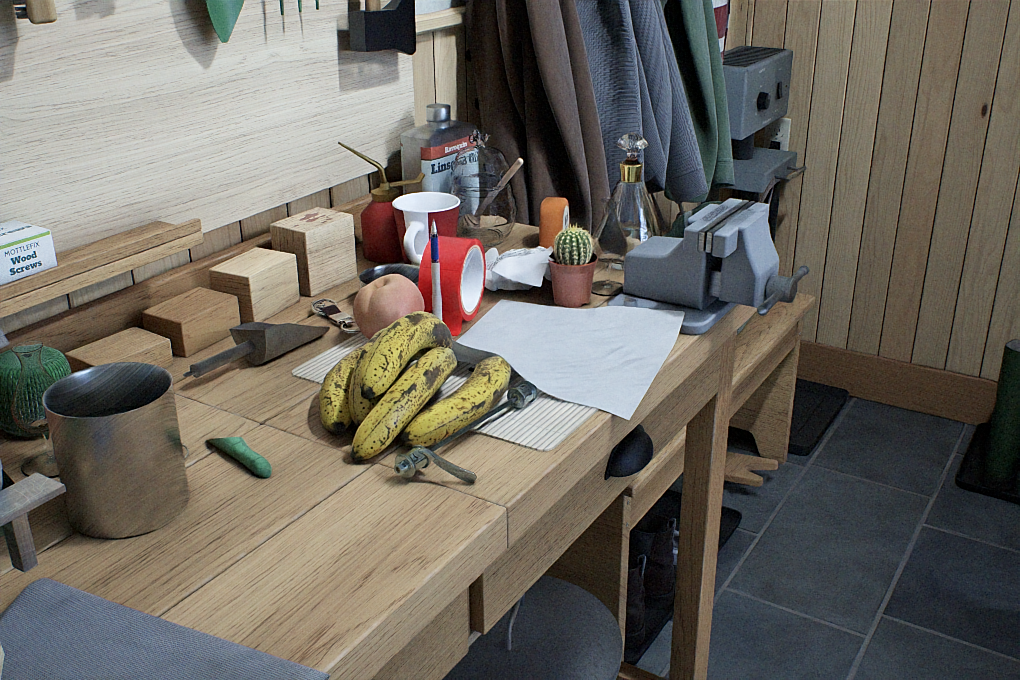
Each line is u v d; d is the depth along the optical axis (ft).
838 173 9.229
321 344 3.971
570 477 3.269
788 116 9.289
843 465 8.756
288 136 4.456
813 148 9.270
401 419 3.182
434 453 3.041
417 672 2.944
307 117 4.531
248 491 3.031
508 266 4.275
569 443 3.266
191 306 3.943
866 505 8.204
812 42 8.953
